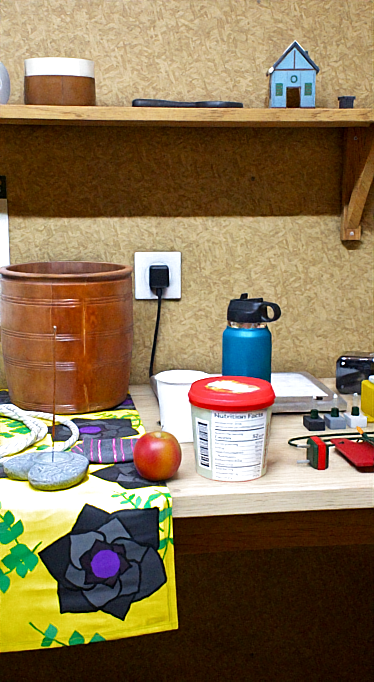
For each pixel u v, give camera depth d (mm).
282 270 1708
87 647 1770
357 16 1652
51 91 1448
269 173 1674
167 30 1604
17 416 1437
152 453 1136
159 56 1609
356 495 1153
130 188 1639
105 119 1435
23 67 1577
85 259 1647
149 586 1108
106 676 1785
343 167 1685
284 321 1725
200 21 1611
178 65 1617
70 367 1448
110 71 1600
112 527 1091
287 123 1534
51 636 1106
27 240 1625
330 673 1859
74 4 1574
